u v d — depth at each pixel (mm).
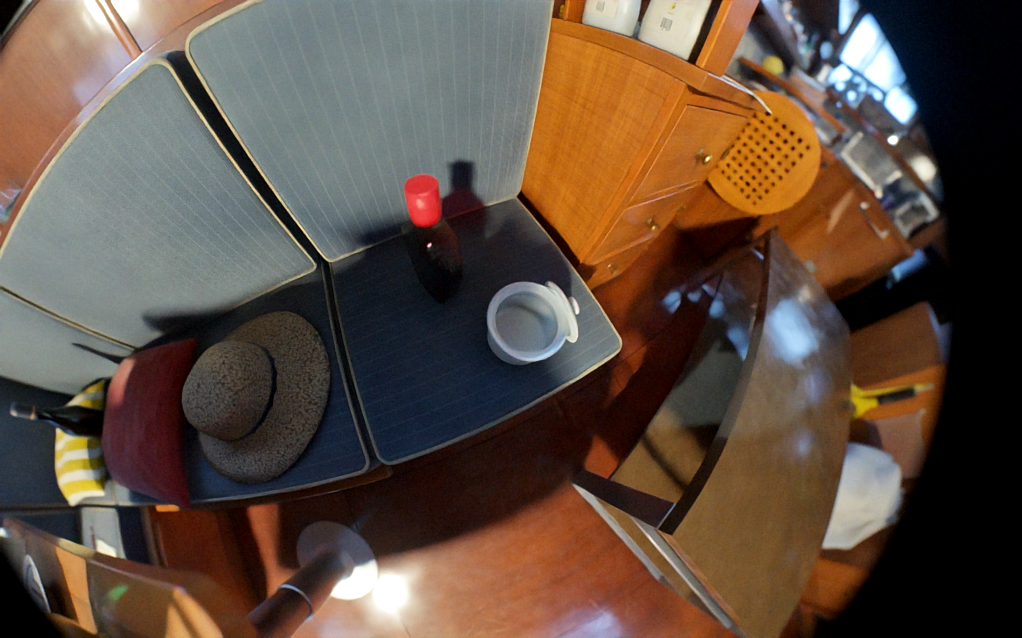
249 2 99
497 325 377
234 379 262
